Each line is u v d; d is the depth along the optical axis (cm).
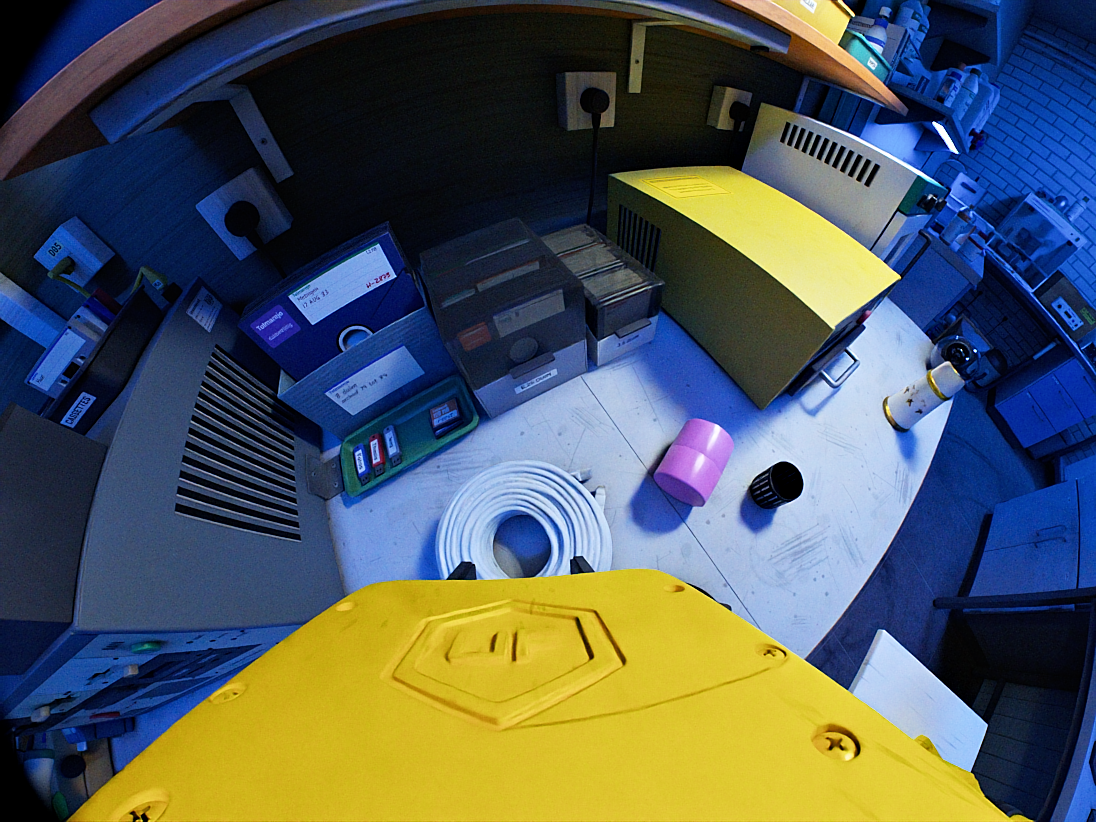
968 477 110.5
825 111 44.2
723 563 28.6
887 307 54.3
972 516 98.9
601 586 7.1
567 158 37.8
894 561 91.9
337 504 29.0
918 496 106.0
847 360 43.7
